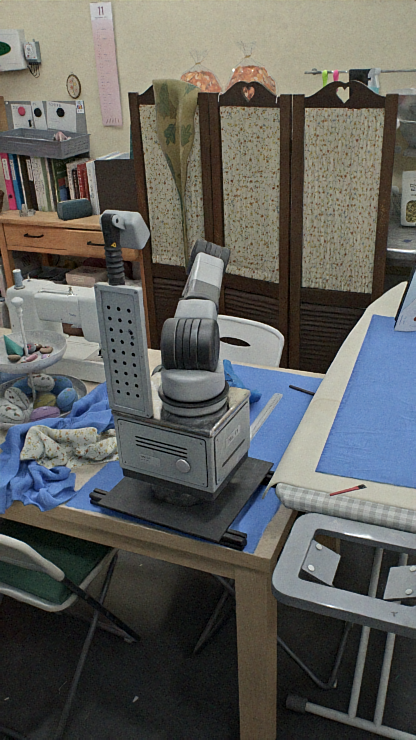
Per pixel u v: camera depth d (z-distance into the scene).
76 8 3.452
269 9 3.107
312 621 2.231
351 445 1.553
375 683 2.012
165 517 1.537
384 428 1.613
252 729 1.767
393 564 2.451
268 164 2.776
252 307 3.110
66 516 1.655
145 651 2.149
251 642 1.617
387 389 1.784
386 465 1.478
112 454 1.826
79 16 3.464
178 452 1.473
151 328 3.483
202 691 2.011
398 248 2.789
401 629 1.111
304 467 1.484
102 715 1.953
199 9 3.224
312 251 2.836
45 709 1.978
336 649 2.127
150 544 1.619
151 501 1.591
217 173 2.934
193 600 2.334
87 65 3.565
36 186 3.704
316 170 2.675
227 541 1.491
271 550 1.480
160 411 1.493
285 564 1.242
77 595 1.793
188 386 1.436
